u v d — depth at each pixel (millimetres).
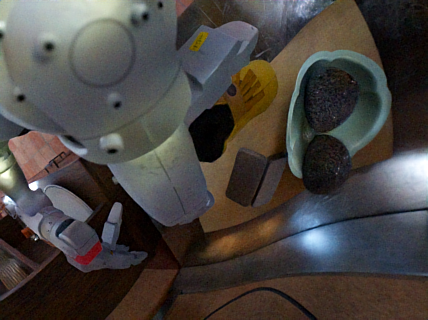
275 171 95
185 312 137
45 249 1006
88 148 52
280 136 96
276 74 87
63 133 51
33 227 301
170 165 59
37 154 2522
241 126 127
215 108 134
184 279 248
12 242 1351
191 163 59
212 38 60
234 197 166
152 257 431
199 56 65
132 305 289
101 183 499
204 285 172
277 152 102
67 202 646
